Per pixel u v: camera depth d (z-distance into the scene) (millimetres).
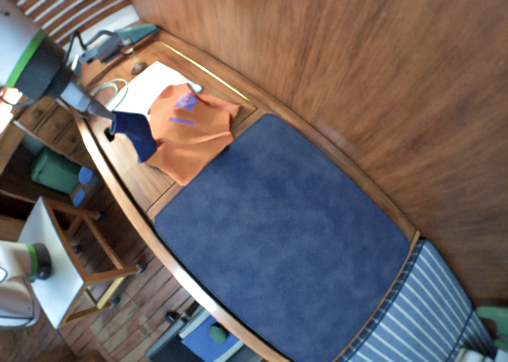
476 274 308
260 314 368
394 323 357
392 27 201
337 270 394
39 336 633
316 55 366
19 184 560
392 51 235
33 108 424
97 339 739
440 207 353
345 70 343
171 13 583
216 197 443
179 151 524
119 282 706
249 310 371
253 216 429
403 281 404
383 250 411
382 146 409
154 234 441
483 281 284
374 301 375
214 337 624
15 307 183
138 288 880
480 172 210
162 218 428
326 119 502
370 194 508
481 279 291
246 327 386
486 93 134
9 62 89
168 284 900
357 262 401
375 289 384
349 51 301
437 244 428
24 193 575
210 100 581
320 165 477
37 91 153
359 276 391
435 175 321
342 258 403
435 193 347
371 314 366
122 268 727
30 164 729
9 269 241
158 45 687
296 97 526
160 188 497
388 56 248
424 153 317
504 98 108
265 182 455
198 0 443
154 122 518
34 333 629
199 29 569
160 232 419
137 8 706
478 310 278
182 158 518
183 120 489
